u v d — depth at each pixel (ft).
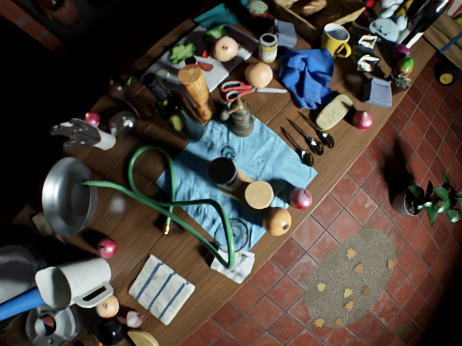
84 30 4.471
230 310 4.300
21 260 1.794
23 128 4.523
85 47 4.678
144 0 4.778
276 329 4.278
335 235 4.401
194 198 1.969
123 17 4.739
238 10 2.086
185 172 1.982
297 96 1.984
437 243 4.394
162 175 1.979
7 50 3.596
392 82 1.810
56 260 1.919
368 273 4.352
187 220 1.960
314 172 1.988
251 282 4.343
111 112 2.020
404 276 4.348
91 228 1.947
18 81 3.919
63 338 1.795
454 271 4.350
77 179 1.950
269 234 1.957
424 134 4.554
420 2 4.563
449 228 4.417
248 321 4.287
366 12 2.130
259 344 4.254
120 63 4.632
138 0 4.779
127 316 1.799
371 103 1.941
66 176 1.880
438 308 4.288
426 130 4.562
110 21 4.720
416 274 4.350
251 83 1.893
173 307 1.885
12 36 3.535
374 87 1.817
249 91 1.998
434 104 4.617
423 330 4.253
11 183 4.425
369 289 4.330
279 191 1.976
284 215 1.734
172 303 1.891
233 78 2.042
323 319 4.264
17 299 1.329
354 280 4.343
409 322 4.274
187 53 2.002
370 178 4.475
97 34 4.704
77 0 4.525
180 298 1.897
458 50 3.882
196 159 1.989
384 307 4.305
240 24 2.089
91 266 1.655
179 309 1.910
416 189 3.420
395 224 4.420
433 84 4.659
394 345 4.235
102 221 1.953
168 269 1.919
